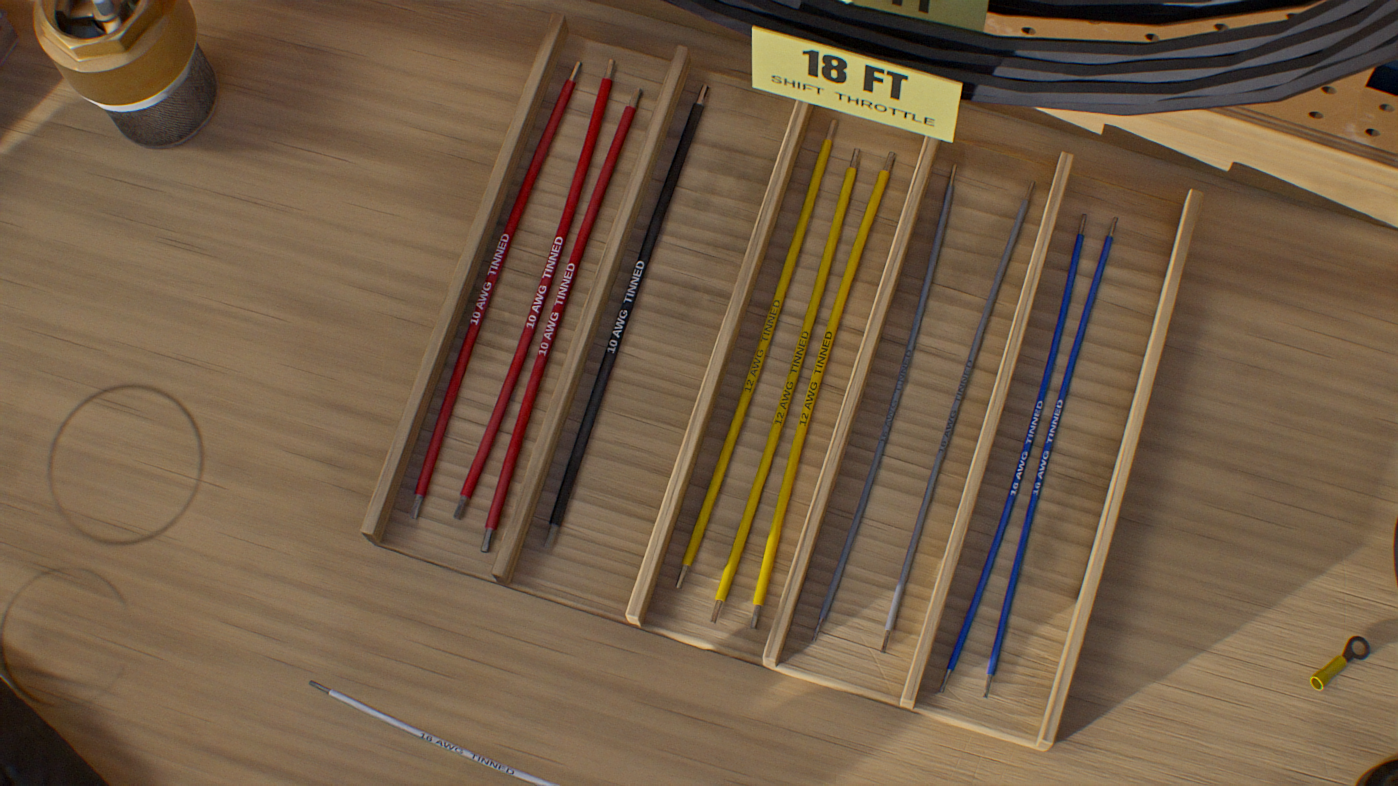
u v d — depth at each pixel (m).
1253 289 0.938
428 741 0.898
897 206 0.949
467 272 0.931
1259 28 0.682
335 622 0.917
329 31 0.996
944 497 0.911
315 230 0.968
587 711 0.901
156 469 0.940
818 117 0.963
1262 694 0.888
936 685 0.888
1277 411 0.922
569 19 0.991
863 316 0.935
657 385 0.931
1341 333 0.930
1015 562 0.899
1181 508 0.912
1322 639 0.893
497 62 0.987
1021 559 0.899
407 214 0.968
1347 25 0.649
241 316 0.958
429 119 0.981
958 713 0.885
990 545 0.904
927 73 0.749
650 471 0.920
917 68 0.750
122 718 0.909
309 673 0.911
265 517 0.931
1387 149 0.888
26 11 1.010
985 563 0.900
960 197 0.948
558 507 0.913
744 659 0.897
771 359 0.932
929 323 0.933
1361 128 0.879
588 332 0.921
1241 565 0.904
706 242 0.948
